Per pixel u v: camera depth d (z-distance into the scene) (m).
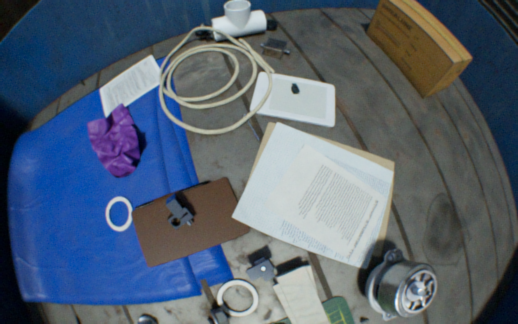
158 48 0.547
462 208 0.370
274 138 0.433
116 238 0.350
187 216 0.333
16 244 0.258
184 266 0.339
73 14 0.303
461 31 0.434
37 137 0.420
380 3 0.451
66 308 0.264
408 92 0.497
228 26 0.495
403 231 0.360
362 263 0.341
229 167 0.412
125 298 0.303
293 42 0.546
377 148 0.430
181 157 0.417
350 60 0.529
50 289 0.271
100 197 0.380
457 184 0.395
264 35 0.559
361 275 0.333
